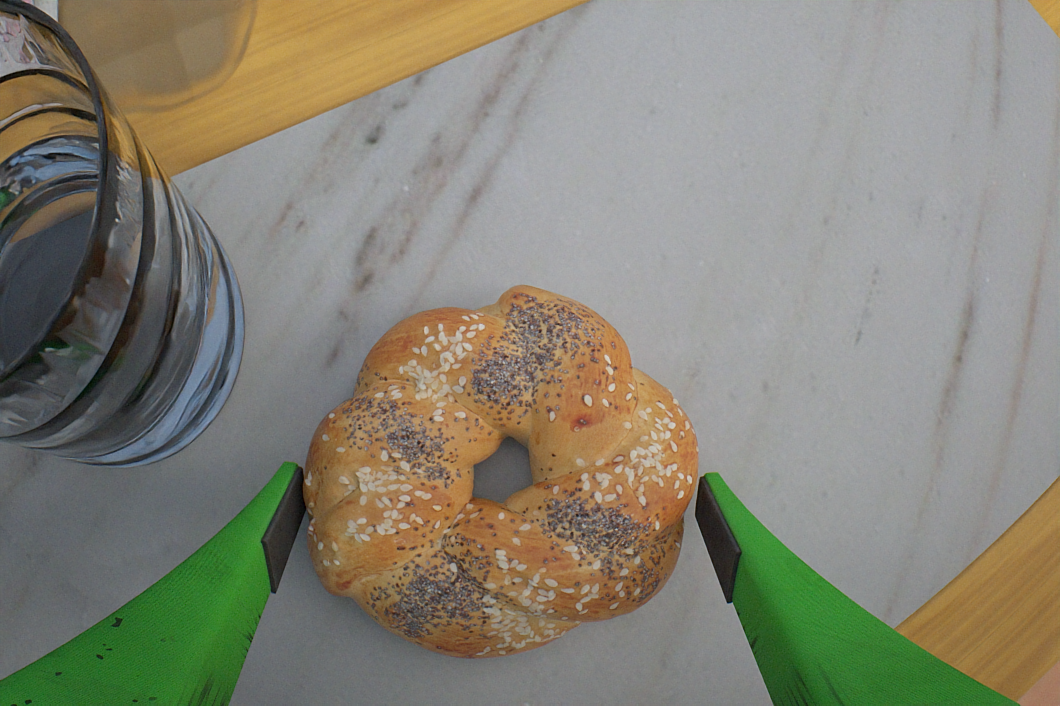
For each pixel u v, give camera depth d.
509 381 0.163
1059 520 0.166
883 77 0.250
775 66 0.250
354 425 0.154
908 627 0.151
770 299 0.206
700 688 0.141
